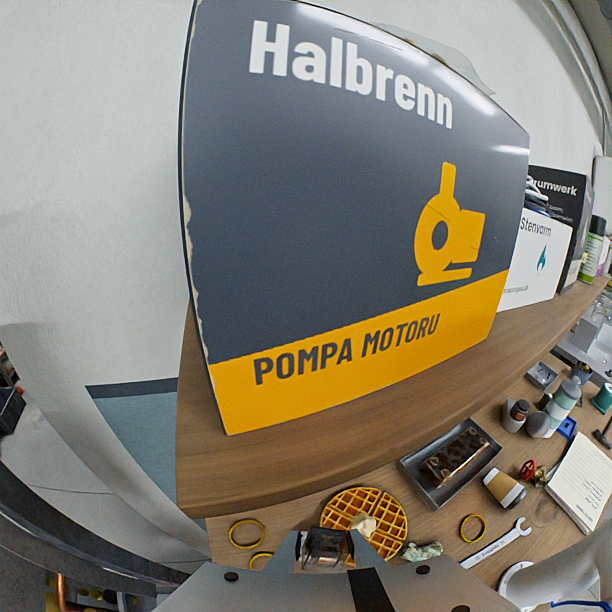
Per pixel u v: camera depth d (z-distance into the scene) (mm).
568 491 275
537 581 106
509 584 153
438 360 143
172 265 224
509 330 183
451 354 149
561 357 1480
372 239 84
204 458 83
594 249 338
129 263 205
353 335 99
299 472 83
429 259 101
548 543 197
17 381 1271
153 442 301
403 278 99
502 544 245
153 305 231
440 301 117
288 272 76
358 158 70
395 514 362
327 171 68
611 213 536
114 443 276
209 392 118
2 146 89
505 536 259
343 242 80
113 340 225
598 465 288
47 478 721
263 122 55
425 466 444
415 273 101
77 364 214
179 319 248
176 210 205
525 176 116
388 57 57
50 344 191
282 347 87
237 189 60
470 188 96
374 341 107
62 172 140
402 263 95
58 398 214
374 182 76
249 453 89
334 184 71
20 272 149
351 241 81
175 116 167
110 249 192
